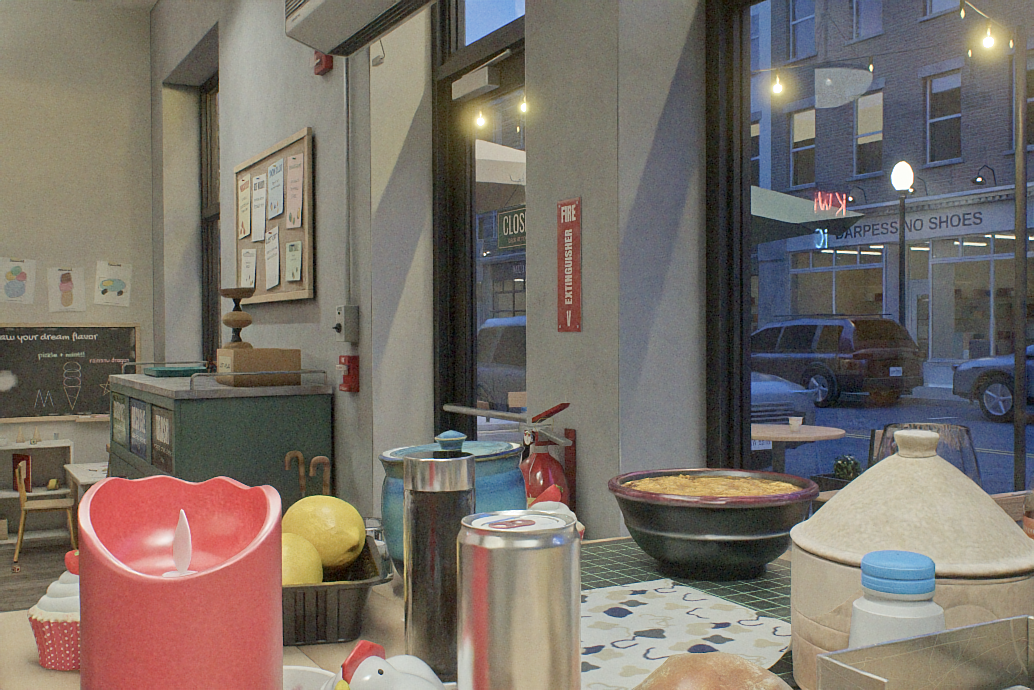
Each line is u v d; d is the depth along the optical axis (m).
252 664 0.414
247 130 4.786
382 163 3.462
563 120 2.387
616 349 2.213
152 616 0.395
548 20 2.440
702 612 0.849
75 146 6.673
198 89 6.654
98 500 0.437
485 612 0.461
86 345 6.693
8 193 6.489
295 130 4.152
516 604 0.457
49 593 0.739
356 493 3.599
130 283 6.840
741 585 0.943
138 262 6.866
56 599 0.730
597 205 2.269
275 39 4.378
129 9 6.821
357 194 3.554
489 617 0.460
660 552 0.959
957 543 0.612
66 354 6.636
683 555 0.942
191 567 0.451
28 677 0.711
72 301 6.669
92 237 6.728
